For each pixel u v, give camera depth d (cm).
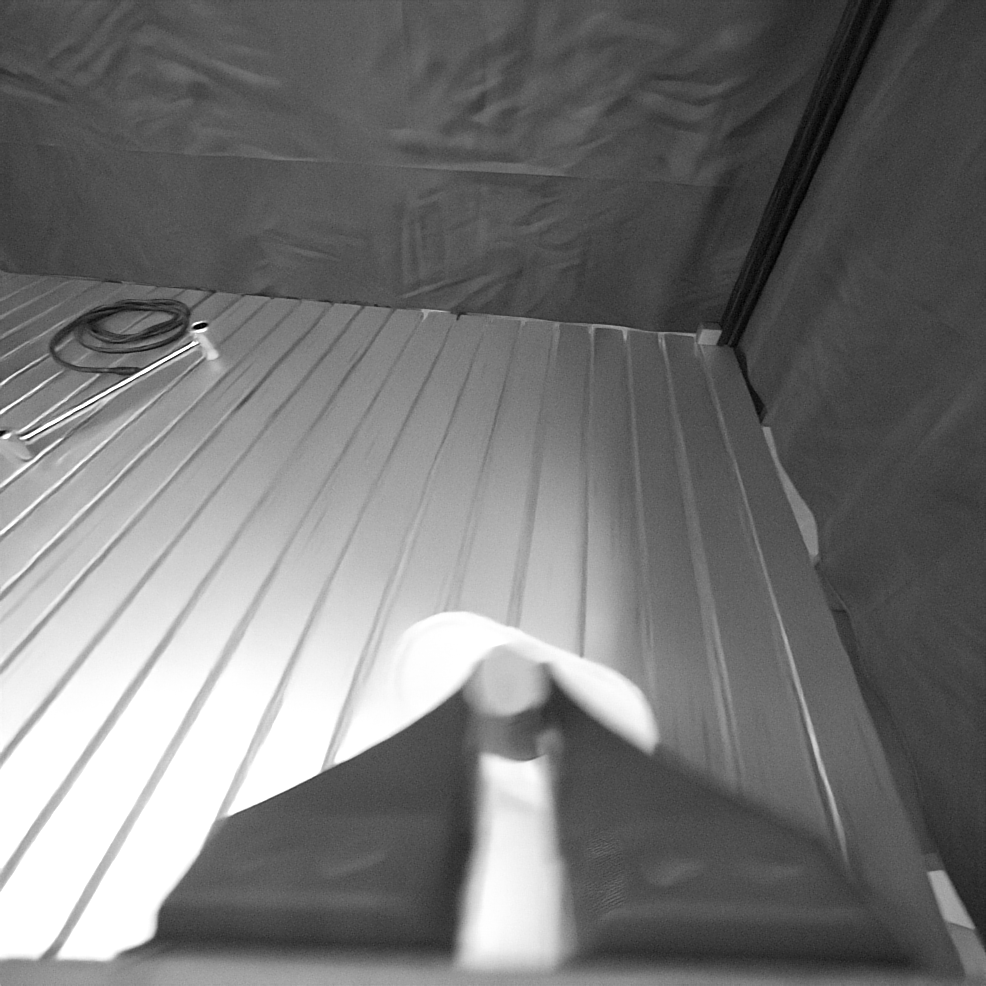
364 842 5.7
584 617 42.3
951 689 31.9
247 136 68.7
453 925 5.5
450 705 9.8
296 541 49.1
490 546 47.5
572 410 63.7
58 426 56.9
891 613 37.5
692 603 43.3
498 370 70.3
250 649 39.6
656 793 6.7
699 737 35.4
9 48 65.7
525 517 51.8
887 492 39.0
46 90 68.6
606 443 59.0
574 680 17.9
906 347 39.7
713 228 67.3
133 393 64.8
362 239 77.2
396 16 56.7
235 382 67.0
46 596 42.8
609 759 7.6
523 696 7.9
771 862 5.4
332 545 47.3
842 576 43.3
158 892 5.3
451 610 43.8
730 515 50.9
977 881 28.1
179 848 30.3
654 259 71.6
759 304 70.6
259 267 83.8
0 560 45.4
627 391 69.1
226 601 42.7
